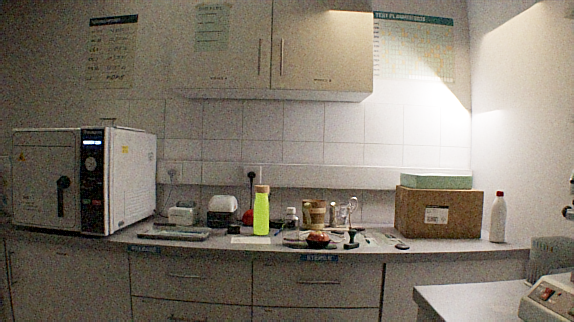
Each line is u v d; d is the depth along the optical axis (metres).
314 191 1.934
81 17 1.942
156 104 1.938
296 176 1.885
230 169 1.891
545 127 1.247
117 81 1.944
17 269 1.376
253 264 1.353
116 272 1.365
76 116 1.949
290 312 1.355
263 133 1.931
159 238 1.423
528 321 0.662
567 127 1.112
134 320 1.369
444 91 1.914
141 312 1.367
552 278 0.676
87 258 1.366
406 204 1.571
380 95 1.922
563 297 0.603
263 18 1.596
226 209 1.708
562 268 0.836
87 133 1.327
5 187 1.631
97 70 1.945
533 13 1.273
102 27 1.938
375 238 1.562
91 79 1.947
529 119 1.358
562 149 1.142
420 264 1.341
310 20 1.592
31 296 1.378
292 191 1.936
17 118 1.958
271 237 1.550
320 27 1.592
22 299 1.379
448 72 1.907
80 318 1.374
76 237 1.345
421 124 1.914
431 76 1.910
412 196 1.554
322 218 1.718
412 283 1.343
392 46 1.910
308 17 1.592
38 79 1.957
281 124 1.928
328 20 1.590
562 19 1.093
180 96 1.942
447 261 1.319
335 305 1.351
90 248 1.365
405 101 1.920
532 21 1.287
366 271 1.345
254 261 1.352
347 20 1.589
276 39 1.597
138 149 1.652
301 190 1.935
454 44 1.905
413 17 1.903
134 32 1.935
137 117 1.942
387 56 1.912
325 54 1.595
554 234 1.166
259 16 1.596
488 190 1.706
